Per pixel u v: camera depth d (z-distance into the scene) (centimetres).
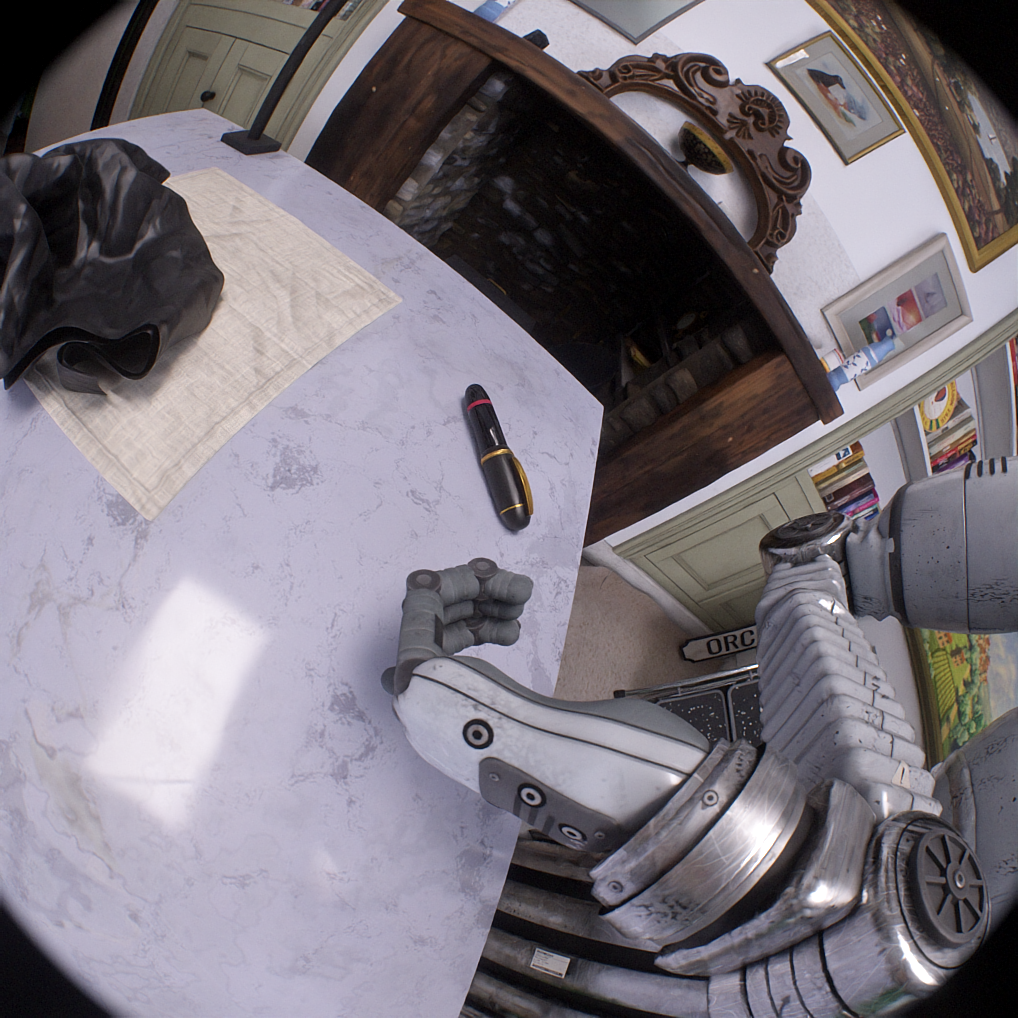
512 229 125.6
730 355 86.2
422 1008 9.5
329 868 12.5
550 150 100.6
